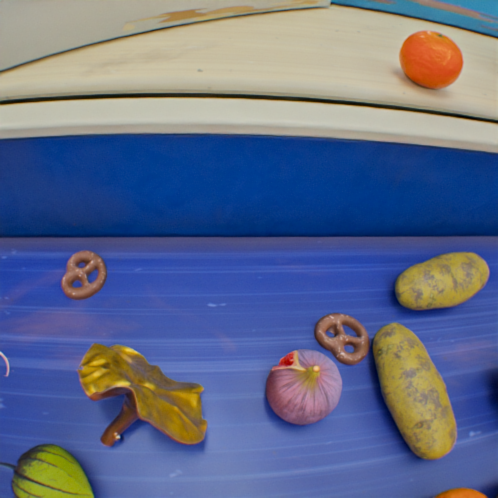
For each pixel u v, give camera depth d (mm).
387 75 315
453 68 277
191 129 253
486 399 258
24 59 274
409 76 301
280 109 264
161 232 337
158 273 308
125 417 214
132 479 210
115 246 321
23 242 313
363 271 328
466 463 227
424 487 217
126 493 204
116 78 271
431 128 273
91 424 228
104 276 296
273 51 320
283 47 328
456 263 298
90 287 286
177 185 296
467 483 218
